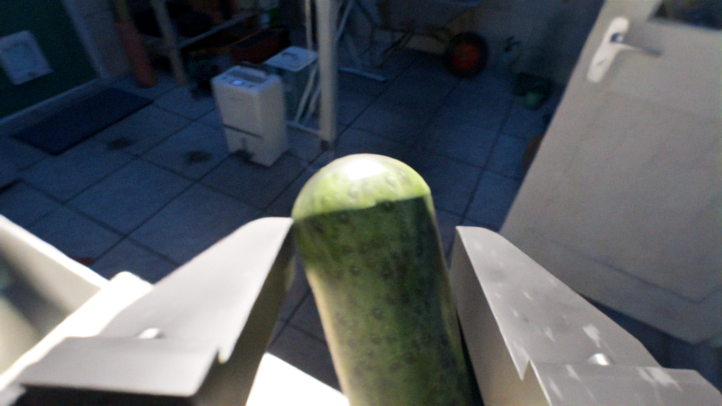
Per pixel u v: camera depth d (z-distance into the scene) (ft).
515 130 8.211
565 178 4.313
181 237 5.666
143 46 8.836
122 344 0.247
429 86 9.539
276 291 0.407
